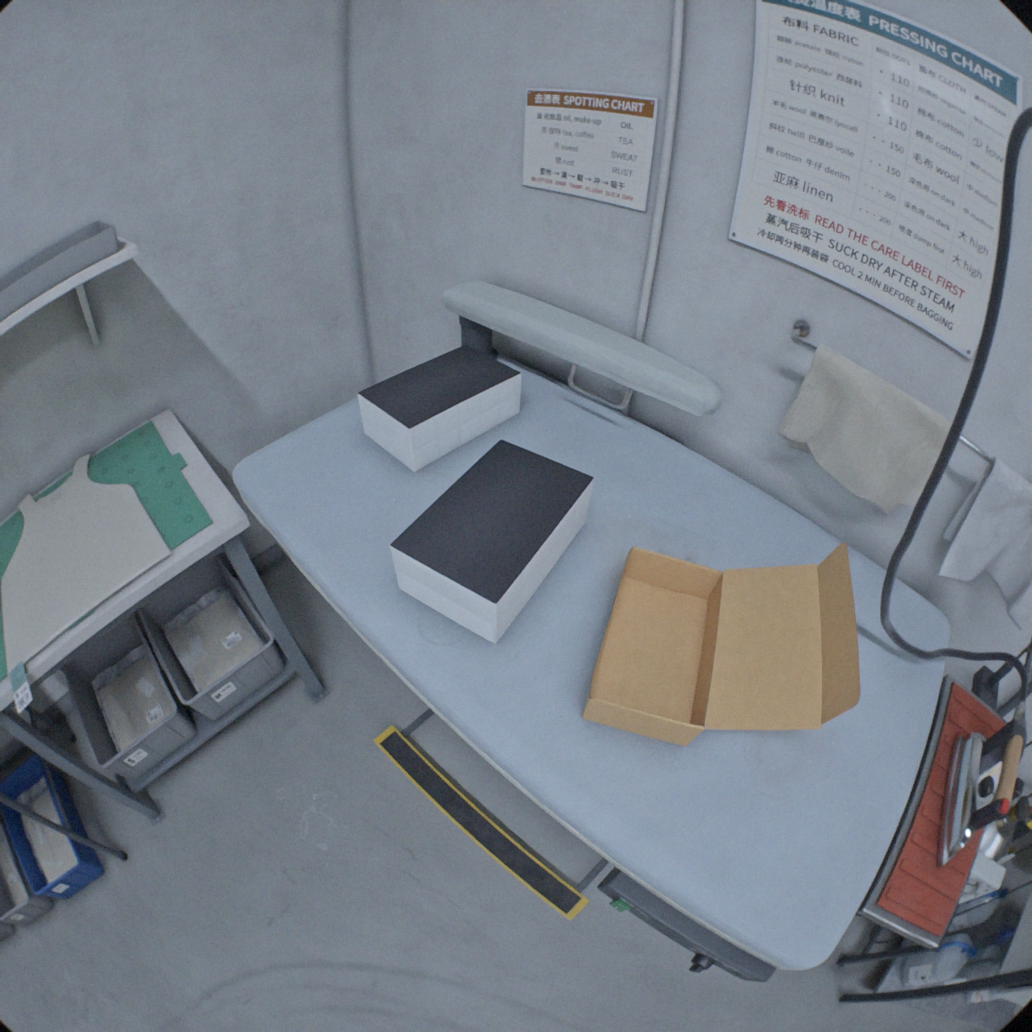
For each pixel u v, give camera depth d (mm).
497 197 961
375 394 865
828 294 624
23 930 543
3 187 463
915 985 513
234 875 1033
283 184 1098
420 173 1059
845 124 429
